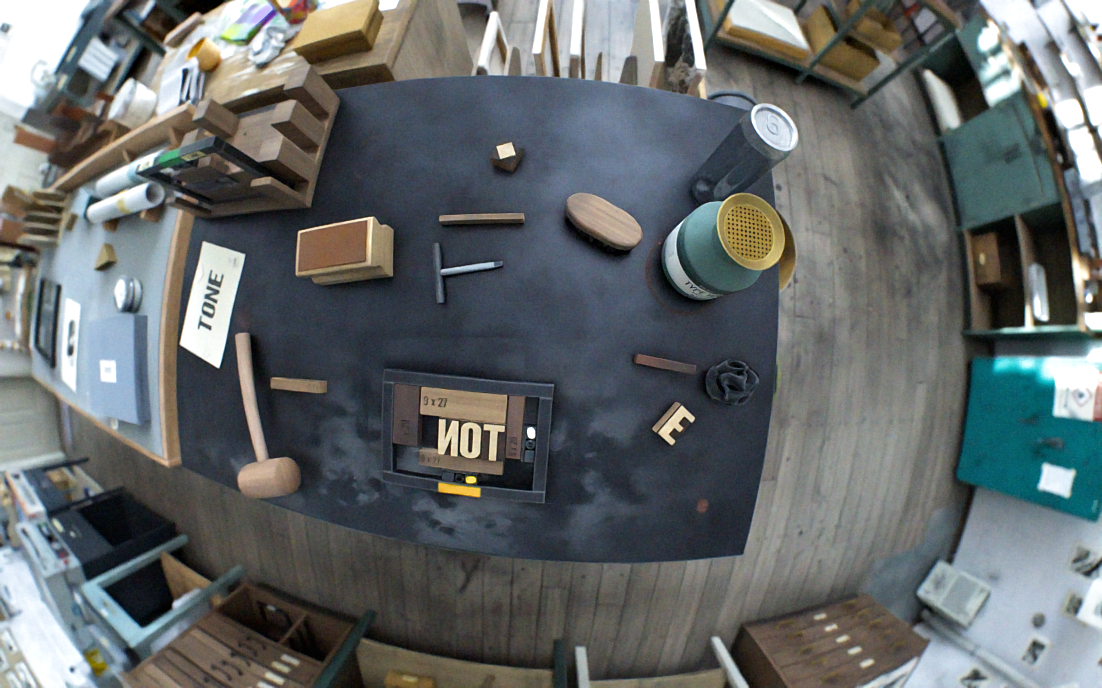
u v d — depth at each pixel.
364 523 0.415
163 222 0.425
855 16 0.778
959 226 1.304
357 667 1.133
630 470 0.418
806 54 1.146
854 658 0.811
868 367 1.320
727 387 0.395
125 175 0.355
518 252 0.423
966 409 1.316
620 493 0.417
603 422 0.419
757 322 0.422
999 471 0.922
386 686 1.003
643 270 0.423
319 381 0.407
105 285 0.422
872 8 0.792
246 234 0.424
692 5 0.475
